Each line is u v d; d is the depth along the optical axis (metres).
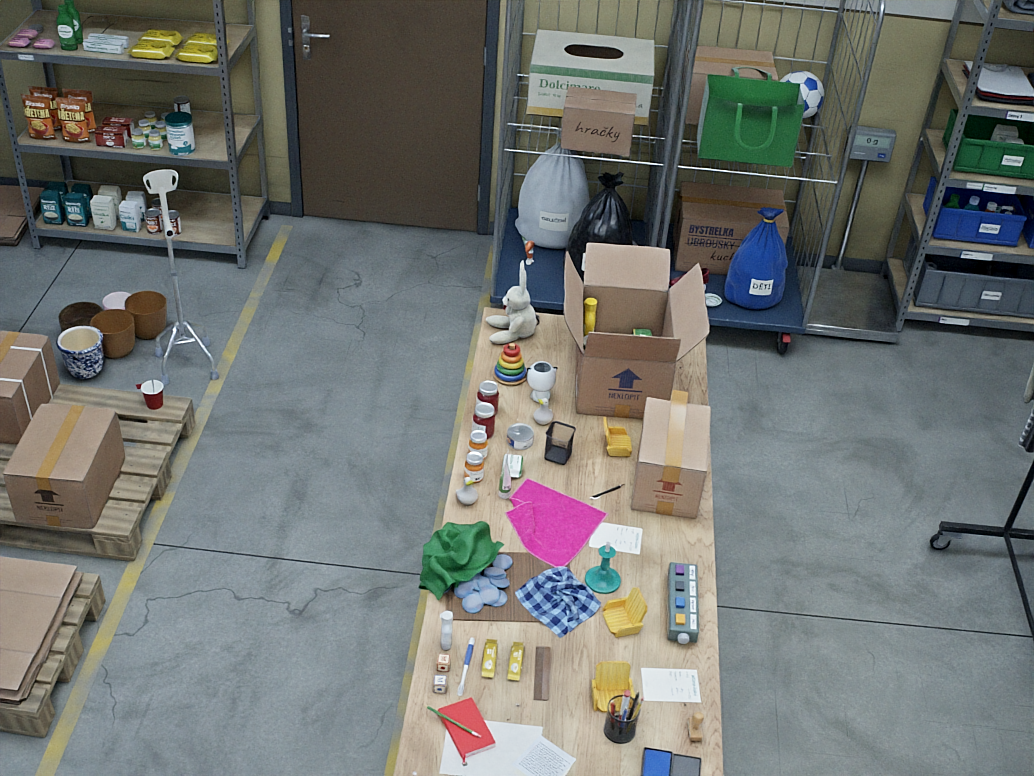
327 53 5.851
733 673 4.281
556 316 4.417
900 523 4.909
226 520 4.718
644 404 3.959
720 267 5.862
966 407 5.515
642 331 4.233
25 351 4.829
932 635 4.459
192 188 6.405
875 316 5.894
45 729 3.911
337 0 5.676
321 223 6.412
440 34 5.737
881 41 5.550
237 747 3.933
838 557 4.745
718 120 5.102
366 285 5.995
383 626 4.360
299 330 5.684
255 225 6.169
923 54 5.568
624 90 5.312
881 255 6.268
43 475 4.293
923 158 5.900
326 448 5.070
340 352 5.573
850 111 5.784
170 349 5.271
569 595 3.368
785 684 4.254
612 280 4.152
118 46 5.410
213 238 6.030
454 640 3.251
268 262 6.103
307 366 5.481
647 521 3.637
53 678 3.942
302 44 5.829
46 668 3.953
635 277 4.153
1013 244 5.653
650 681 3.179
